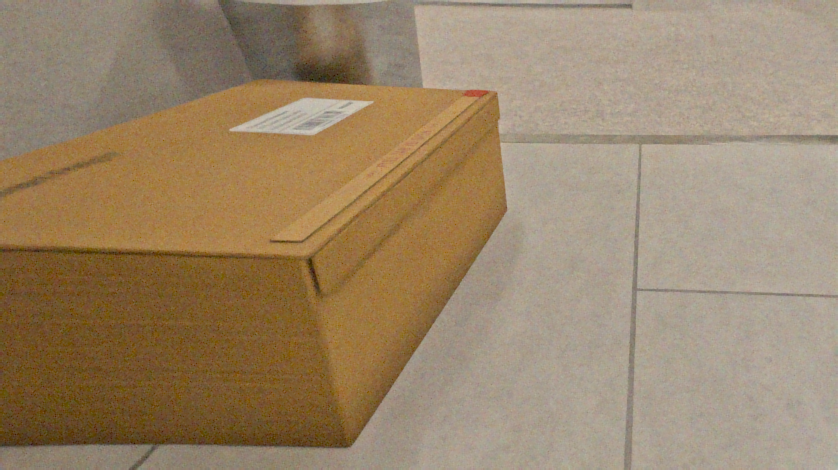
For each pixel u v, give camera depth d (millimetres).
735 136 920
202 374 381
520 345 481
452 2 2303
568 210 699
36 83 583
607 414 415
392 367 442
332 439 396
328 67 693
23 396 401
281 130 516
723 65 1355
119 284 356
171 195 403
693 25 1832
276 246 342
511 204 716
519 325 504
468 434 403
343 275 365
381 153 470
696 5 2113
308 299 347
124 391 393
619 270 579
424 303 487
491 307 528
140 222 370
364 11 687
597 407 421
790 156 846
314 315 352
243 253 337
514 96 1145
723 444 393
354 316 388
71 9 614
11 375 394
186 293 354
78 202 395
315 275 346
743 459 383
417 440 401
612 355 468
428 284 493
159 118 541
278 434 398
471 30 1779
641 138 918
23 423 412
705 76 1268
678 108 1064
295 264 337
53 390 397
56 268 354
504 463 382
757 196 728
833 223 663
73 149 474
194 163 451
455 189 539
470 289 554
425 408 425
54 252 350
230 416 395
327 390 377
